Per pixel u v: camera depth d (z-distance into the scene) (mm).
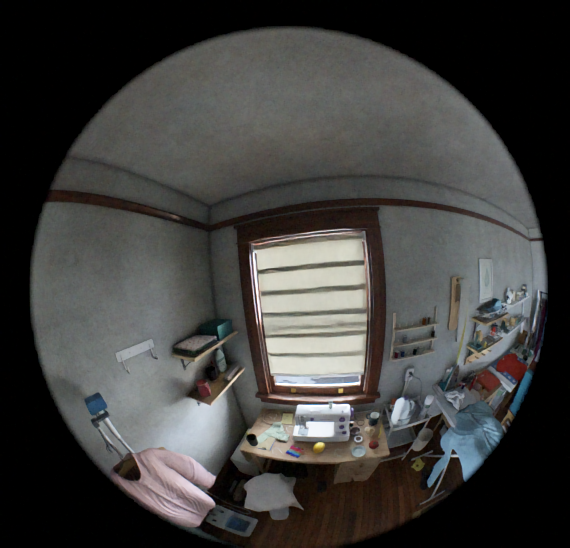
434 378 915
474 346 682
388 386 1027
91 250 310
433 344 913
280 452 750
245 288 1183
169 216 788
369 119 389
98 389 238
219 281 1251
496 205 467
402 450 735
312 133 544
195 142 470
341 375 1111
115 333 436
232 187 1002
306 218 1035
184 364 858
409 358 915
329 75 182
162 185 691
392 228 928
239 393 1342
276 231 1088
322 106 360
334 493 585
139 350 558
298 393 1235
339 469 647
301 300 1135
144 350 590
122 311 497
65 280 166
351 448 695
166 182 690
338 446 743
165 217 761
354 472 624
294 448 777
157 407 549
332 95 289
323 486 691
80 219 205
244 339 1252
